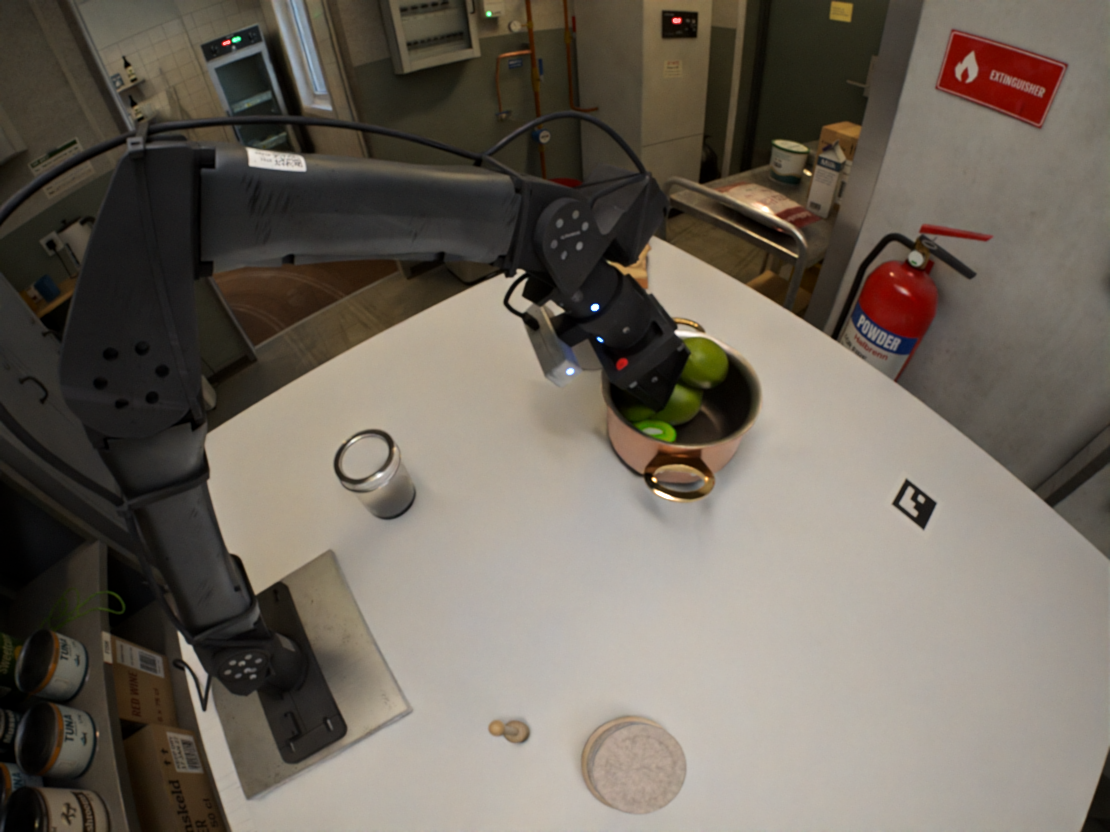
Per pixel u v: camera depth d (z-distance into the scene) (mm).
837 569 414
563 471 527
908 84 497
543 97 2280
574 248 286
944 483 458
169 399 152
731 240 2606
